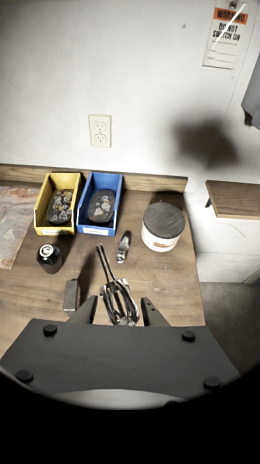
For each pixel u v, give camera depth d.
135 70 0.472
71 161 0.685
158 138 0.598
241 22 0.364
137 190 0.727
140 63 0.460
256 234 0.910
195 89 0.491
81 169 0.695
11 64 0.475
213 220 0.854
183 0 0.363
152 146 0.619
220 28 0.379
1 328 0.395
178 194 0.719
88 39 0.430
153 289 0.480
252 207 0.605
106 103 0.536
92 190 0.714
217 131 0.566
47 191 0.657
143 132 0.588
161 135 0.590
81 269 0.511
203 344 0.077
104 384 0.056
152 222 0.521
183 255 0.548
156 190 0.720
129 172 0.700
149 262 0.531
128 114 0.553
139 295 0.469
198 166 0.659
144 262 0.531
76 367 0.063
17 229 0.587
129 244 0.568
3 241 0.555
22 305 0.437
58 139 0.627
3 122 0.595
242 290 1.296
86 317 0.119
